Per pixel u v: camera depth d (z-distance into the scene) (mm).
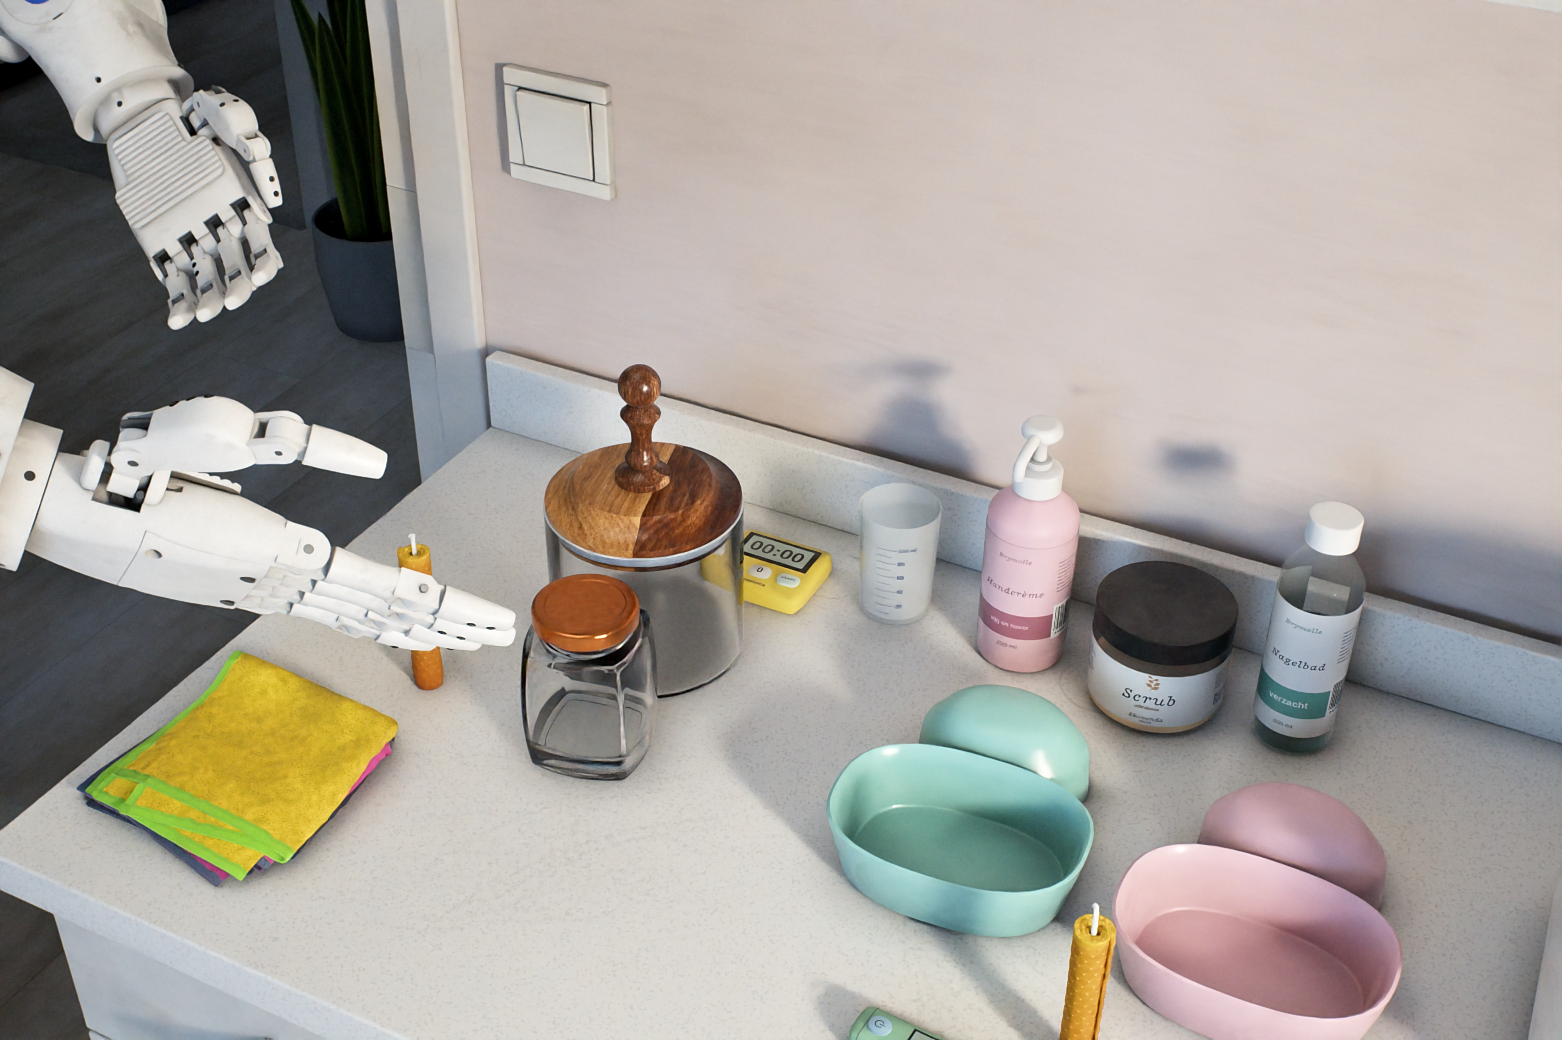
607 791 1103
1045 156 1135
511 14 1262
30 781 2390
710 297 1306
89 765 1117
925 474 1273
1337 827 1010
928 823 1078
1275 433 1159
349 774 1080
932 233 1198
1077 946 882
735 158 1238
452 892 1036
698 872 1050
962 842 1066
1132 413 1198
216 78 4309
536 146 1295
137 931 1024
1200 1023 950
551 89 1266
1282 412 1149
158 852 1058
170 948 1016
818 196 1223
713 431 1329
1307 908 1000
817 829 1079
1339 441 1142
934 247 1203
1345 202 1064
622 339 1363
